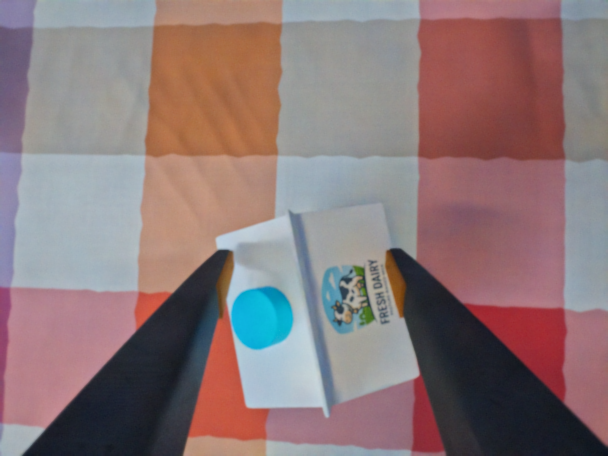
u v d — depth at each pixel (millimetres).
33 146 270
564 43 248
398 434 240
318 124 256
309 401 150
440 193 247
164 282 257
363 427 242
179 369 96
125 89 268
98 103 269
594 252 238
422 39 255
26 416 258
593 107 244
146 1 271
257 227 159
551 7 250
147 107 266
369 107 255
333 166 254
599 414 232
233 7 266
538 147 245
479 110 249
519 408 83
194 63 266
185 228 258
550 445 74
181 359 99
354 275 157
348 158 253
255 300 149
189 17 268
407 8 257
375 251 162
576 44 248
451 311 117
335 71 258
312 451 243
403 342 160
